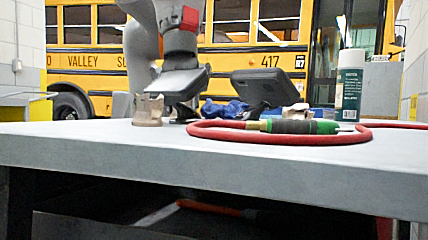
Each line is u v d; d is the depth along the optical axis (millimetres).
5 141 439
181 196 904
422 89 1765
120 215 747
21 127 491
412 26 2551
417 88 1949
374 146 442
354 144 454
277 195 324
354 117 1043
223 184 342
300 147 391
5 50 3751
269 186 326
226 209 748
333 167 306
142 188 860
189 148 355
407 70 2560
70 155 407
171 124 684
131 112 1347
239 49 5461
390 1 4742
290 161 319
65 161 410
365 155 351
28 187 510
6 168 482
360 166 299
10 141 437
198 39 18559
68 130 474
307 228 720
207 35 5653
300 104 782
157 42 1324
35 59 4058
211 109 954
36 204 590
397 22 20402
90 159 398
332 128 538
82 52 6519
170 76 716
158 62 5992
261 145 393
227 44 5542
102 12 8883
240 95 708
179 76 694
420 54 1984
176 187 910
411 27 2611
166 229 675
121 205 790
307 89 5134
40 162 422
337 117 1061
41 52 4124
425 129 887
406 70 2654
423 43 1900
